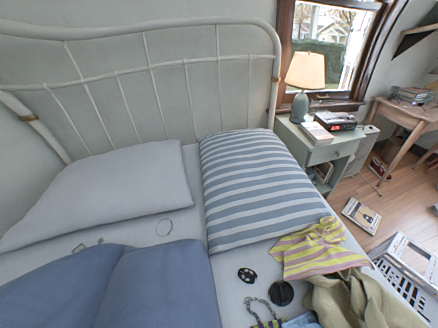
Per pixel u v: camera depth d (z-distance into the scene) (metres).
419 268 0.846
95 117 0.780
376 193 1.331
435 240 0.969
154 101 0.842
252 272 0.411
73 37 0.497
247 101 0.911
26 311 0.251
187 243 0.403
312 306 0.323
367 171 1.564
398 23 0.921
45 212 0.450
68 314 0.255
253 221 0.470
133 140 0.936
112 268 0.361
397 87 1.198
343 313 0.307
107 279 0.330
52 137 0.683
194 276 0.328
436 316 0.708
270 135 0.790
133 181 0.559
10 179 0.546
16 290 0.260
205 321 0.265
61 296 0.271
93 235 0.485
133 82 0.748
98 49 0.607
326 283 0.312
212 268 0.430
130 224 0.530
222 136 0.793
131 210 0.506
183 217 0.564
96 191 0.510
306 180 0.582
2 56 0.547
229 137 0.775
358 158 1.352
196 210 0.588
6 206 0.525
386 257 0.871
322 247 0.397
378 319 0.239
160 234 0.509
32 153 0.628
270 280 0.401
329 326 0.259
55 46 0.558
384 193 1.322
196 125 1.006
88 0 0.514
